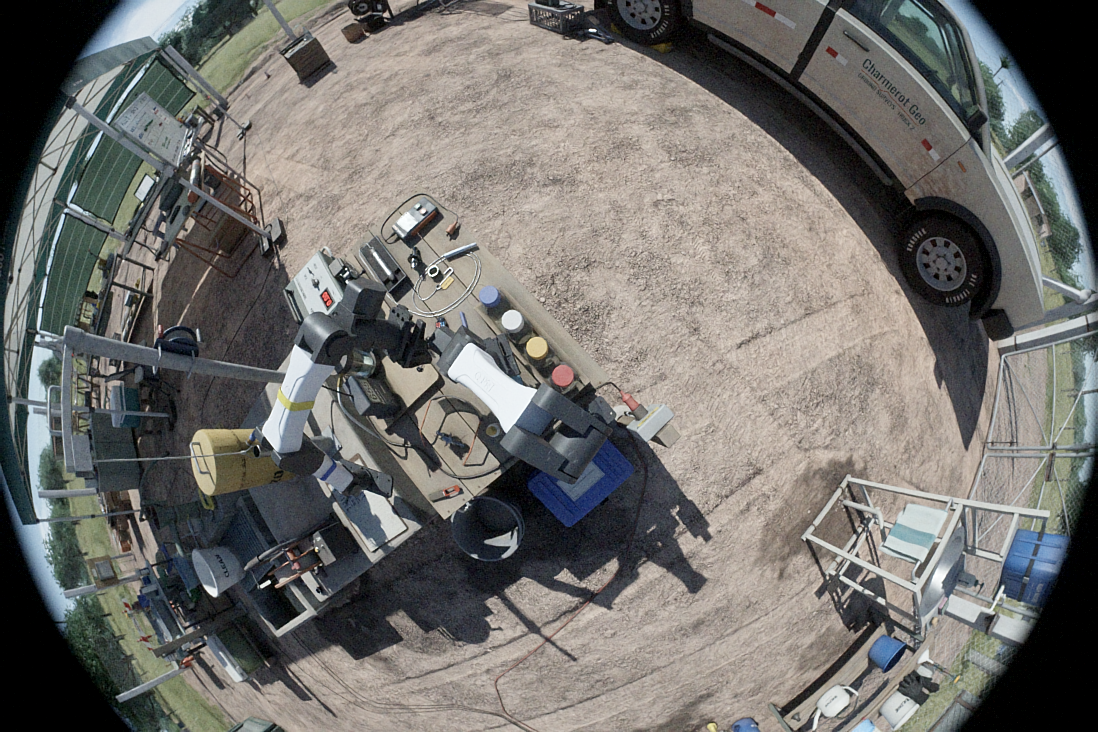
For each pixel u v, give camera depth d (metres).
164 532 1.433
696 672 1.086
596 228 1.496
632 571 1.243
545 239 1.504
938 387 1.164
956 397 1.113
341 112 1.870
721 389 1.339
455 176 1.610
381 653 1.219
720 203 1.477
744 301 1.390
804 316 1.352
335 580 0.890
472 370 0.452
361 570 0.895
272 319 1.582
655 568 1.236
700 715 0.991
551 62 1.755
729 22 1.046
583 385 0.750
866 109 0.804
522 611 1.243
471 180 1.596
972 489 0.905
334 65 2.121
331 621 1.265
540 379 0.759
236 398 1.530
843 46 0.587
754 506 1.239
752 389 1.326
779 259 1.408
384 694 1.151
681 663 1.112
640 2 1.343
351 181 1.688
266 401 1.020
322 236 1.636
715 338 1.376
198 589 1.061
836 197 1.441
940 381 1.166
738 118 1.576
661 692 1.077
